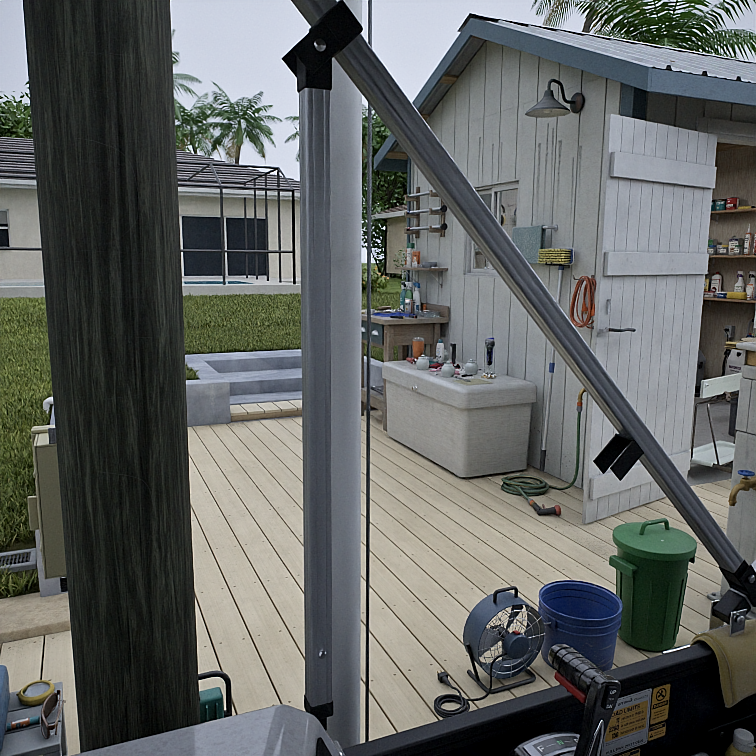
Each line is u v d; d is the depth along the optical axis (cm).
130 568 112.0
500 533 336.8
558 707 105.6
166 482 113.6
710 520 114.4
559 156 402.9
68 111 99.1
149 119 104.0
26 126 2980.6
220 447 485.2
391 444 496.3
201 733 77.8
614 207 322.9
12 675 220.1
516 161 442.1
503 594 219.0
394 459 459.4
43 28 98.0
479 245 90.8
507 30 408.6
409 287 572.1
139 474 110.2
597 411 338.3
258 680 218.4
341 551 128.7
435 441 442.7
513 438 424.5
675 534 235.4
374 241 3831.9
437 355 500.3
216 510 364.6
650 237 342.9
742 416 256.8
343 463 125.7
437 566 300.2
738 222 667.4
